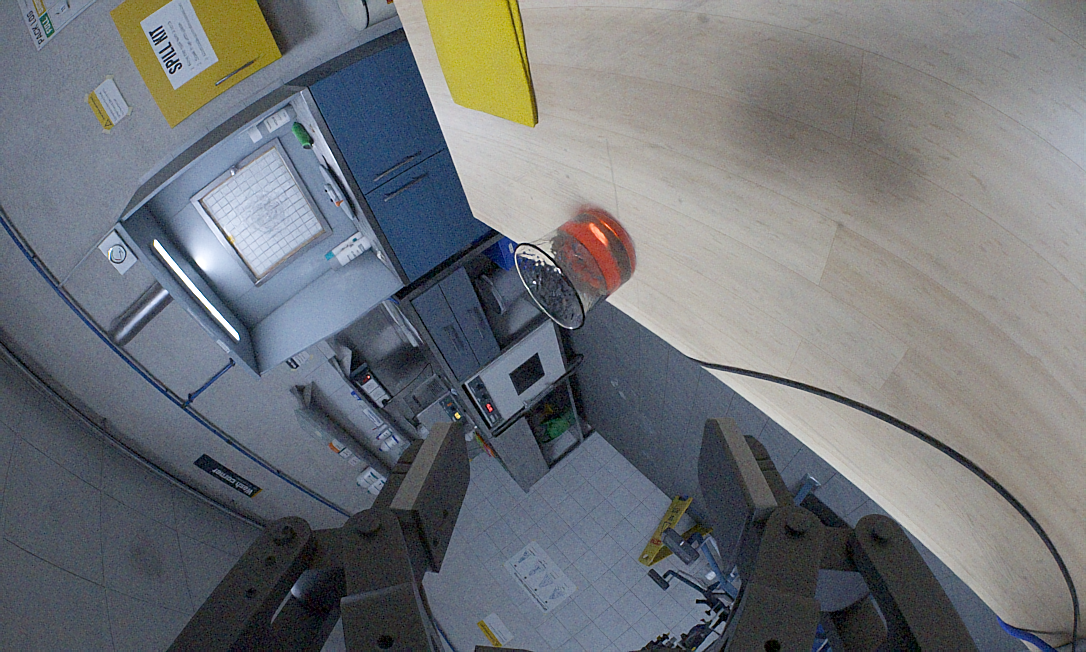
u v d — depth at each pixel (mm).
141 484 1793
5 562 552
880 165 123
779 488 80
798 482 1687
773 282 220
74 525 1078
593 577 3175
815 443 261
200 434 2129
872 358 181
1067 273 58
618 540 3329
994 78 55
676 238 271
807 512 66
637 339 2251
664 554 2920
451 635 3073
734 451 89
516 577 3316
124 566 1254
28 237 958
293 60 1454
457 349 2154
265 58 1185
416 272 1793
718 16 138
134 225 1083
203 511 2271
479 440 3564
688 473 2772
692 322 315
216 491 2399
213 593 56
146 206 1263
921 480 178
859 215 146
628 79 210
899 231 131
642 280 338
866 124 117
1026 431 96
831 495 1502
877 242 145
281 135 1513
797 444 1557
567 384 3143
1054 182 51
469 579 3383
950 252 112
